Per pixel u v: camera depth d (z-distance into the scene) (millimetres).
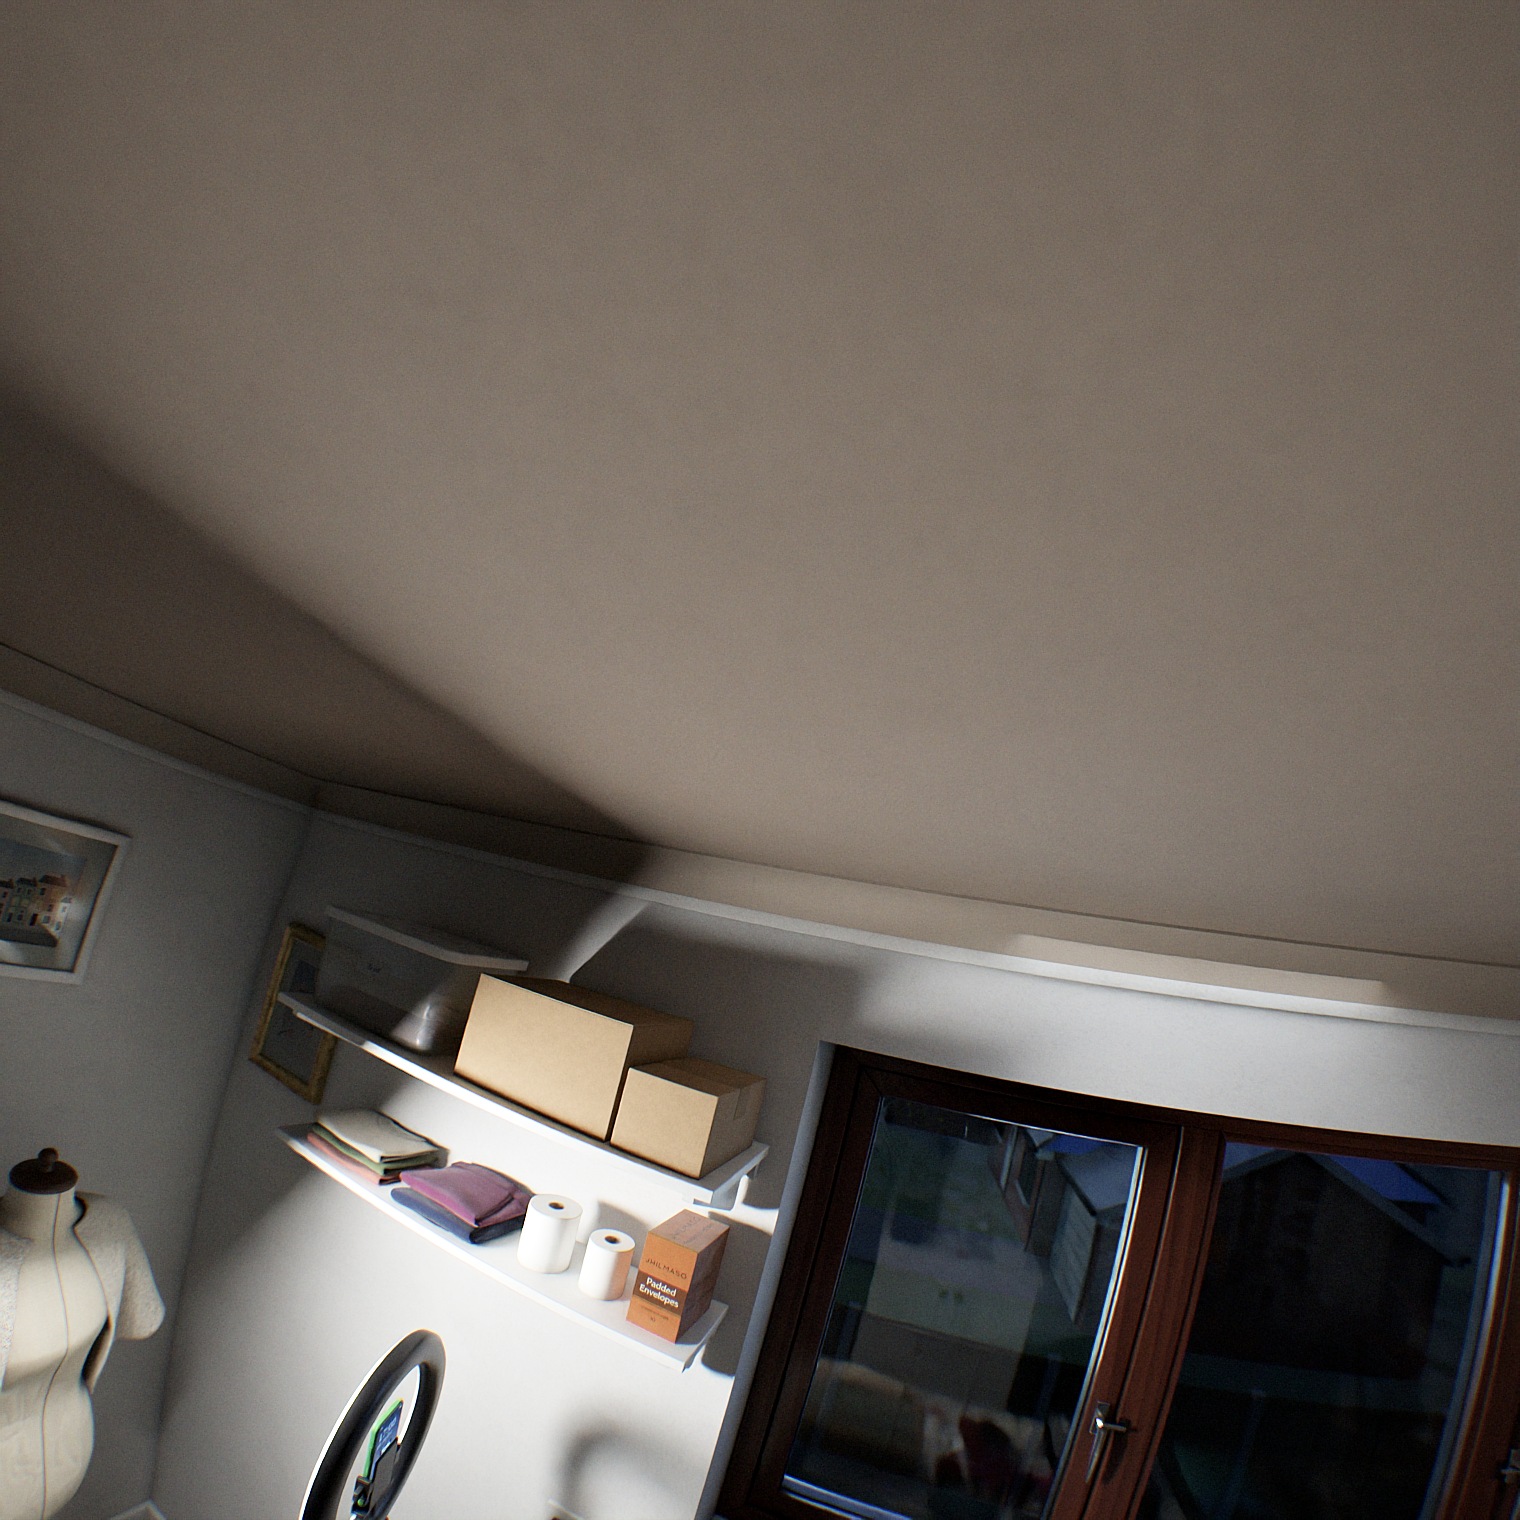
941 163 96
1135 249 100
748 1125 895
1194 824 411
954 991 958
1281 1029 773
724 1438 833
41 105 85
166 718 1134
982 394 148
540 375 173
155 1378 1067
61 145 96
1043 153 89
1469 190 63
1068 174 91
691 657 349
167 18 72
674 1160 752
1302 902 545
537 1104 846
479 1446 865
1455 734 215
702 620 305
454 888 1340
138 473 255
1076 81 75
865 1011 991
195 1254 1205
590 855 1231
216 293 148
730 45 82
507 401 186
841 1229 1052
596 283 139
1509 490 111
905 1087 1120
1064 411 145
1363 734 241
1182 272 101
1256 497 149
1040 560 205
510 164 109
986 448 165
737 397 169
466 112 98
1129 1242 892
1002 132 87
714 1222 891
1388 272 83
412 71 89
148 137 98
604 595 301
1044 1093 1028
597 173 110
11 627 680
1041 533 192
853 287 128
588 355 163
